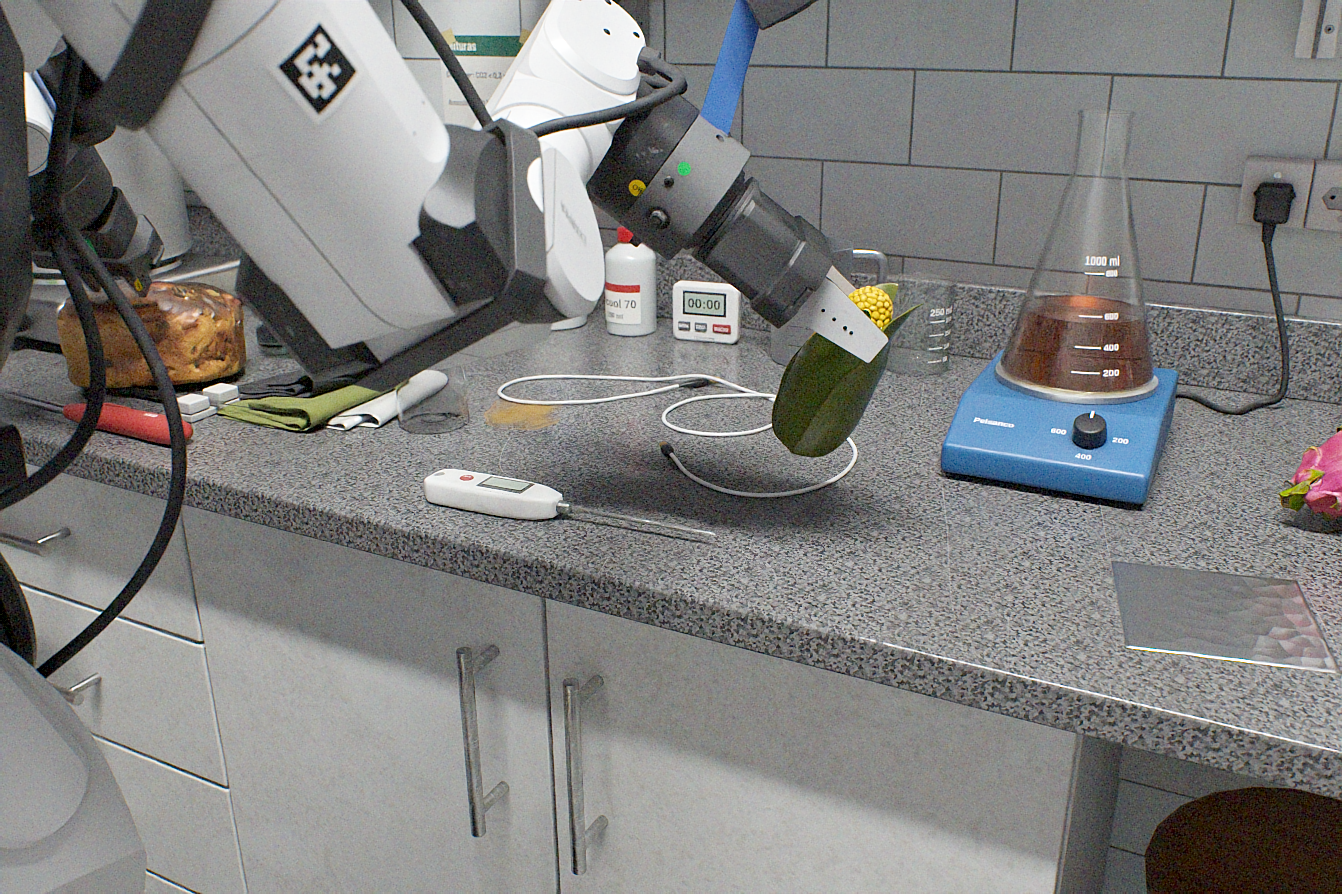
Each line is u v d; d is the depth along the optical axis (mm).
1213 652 691
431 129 432
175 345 1137
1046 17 1146
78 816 573
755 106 1315
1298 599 751
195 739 1132
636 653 835
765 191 1342
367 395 1101
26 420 1088
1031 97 1177
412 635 939
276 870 1141
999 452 918
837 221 1314
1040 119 1180
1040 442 916
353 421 1059
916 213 1269
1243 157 1106
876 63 1237
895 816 777
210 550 1025
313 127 384
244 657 1052
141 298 1132
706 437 1039
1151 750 646
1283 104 1077
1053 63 1157
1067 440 912
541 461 985
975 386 987
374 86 397
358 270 423
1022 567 797
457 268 439
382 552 880
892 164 1264
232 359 1179
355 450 1011
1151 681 662
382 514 884
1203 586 769
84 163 935
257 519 935
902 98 1237
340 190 401
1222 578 779
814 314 735
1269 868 916
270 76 368
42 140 857
